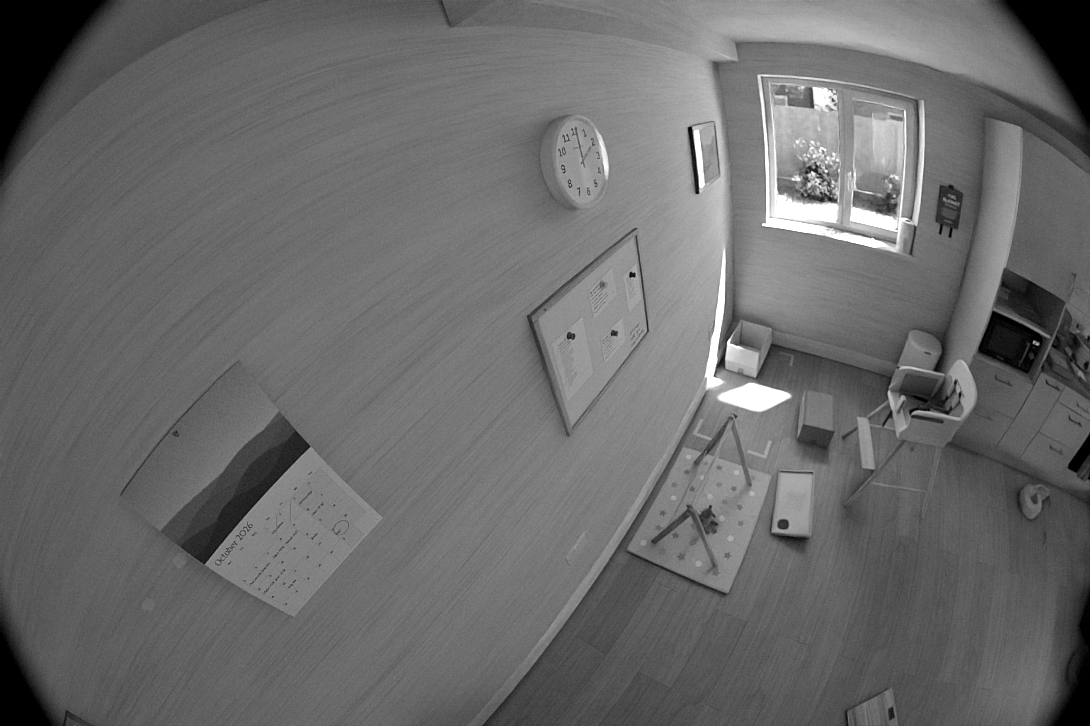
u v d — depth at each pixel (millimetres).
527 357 920
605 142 918
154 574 294
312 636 572
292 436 492
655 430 1877
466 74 524
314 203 425
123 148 146
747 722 1037
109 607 199
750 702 1105
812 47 1069
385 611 734
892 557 1294
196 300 326
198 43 150
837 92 1273
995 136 488
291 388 482
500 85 591
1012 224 596
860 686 920
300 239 428
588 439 1298
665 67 1062
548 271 892
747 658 1268
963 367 1021
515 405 933
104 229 171
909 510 1416
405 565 760
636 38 839
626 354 1341
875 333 2037
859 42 729
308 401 511
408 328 632
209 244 318
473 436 842
